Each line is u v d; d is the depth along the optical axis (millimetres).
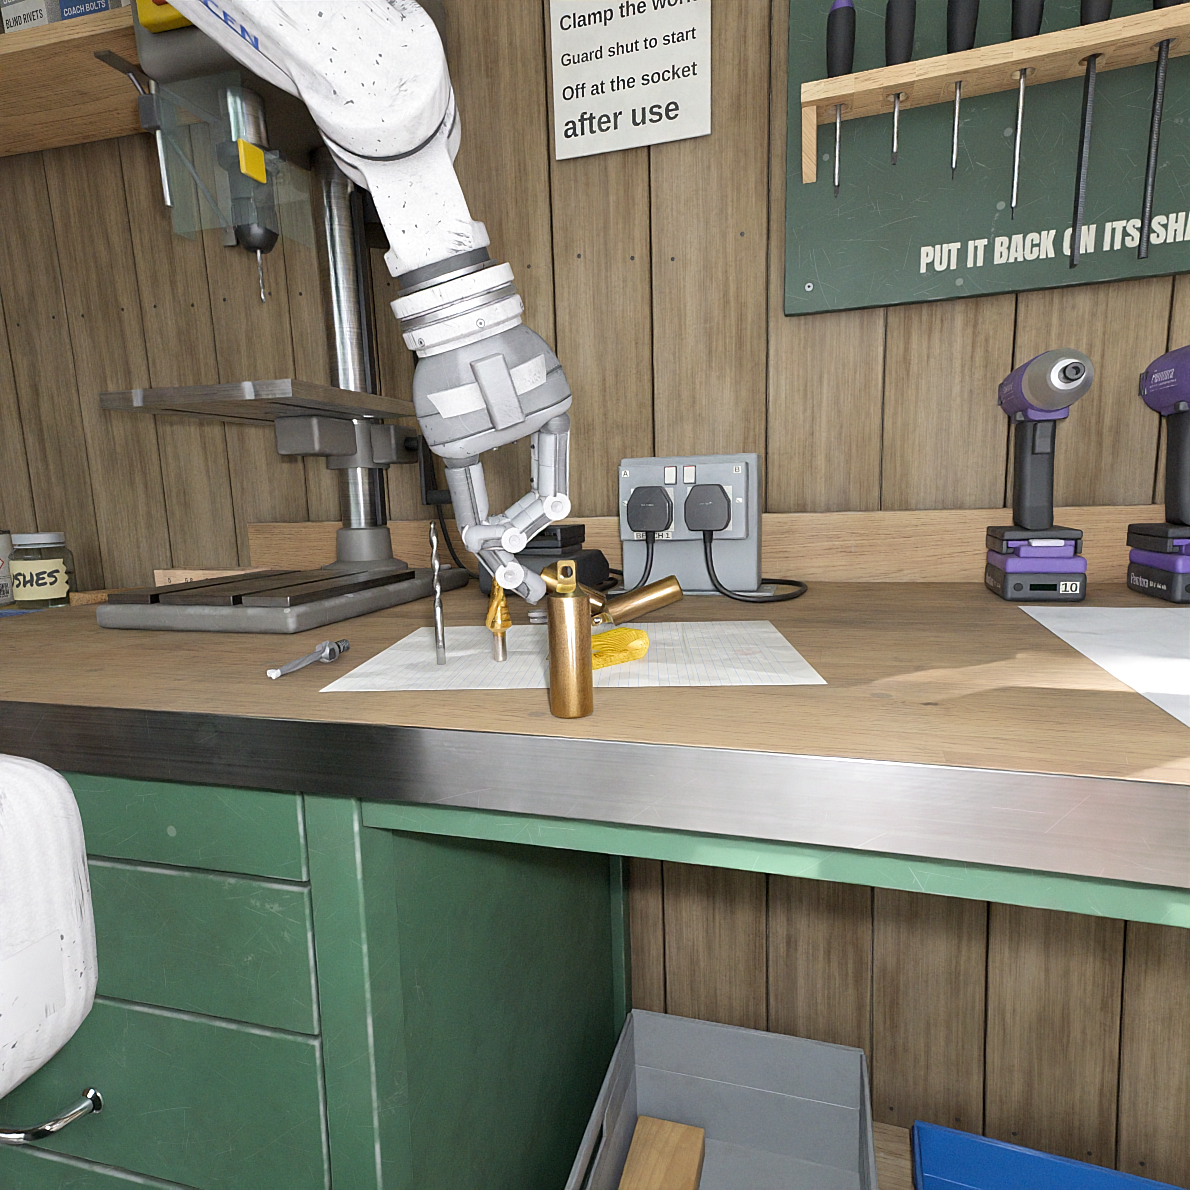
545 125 1058
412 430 1010
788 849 417
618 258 1054
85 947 331
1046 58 821
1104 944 1003
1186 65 834
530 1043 832
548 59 1044
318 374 1218
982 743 380
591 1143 872
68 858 321
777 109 970
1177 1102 1007
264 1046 543
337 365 982
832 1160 1011
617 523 1084
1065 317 913
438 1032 638
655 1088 1068
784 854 418
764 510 1046
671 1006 1198
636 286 1053
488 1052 731
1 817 297
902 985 1087
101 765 504
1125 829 333
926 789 354
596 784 403
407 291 354
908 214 925
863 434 994
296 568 1254
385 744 438
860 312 975
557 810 412
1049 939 1021
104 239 1297
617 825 445
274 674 558
